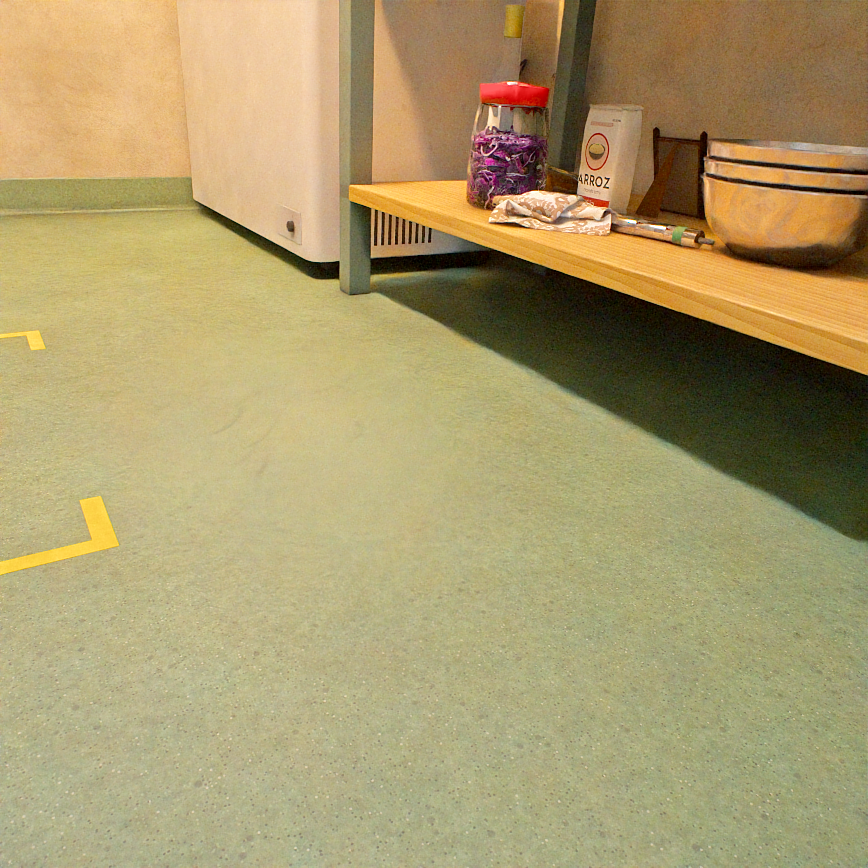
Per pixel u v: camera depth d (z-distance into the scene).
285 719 0.491
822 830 0.437
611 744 0.487
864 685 0.551
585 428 0.954
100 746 0.463
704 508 0.781
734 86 1.340
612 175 1.181
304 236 1.567
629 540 0.715
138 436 0.862
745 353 1.288
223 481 0.776
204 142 2.069
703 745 0.490
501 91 1.098
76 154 2.134
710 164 0.897
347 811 0.431
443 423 0.944
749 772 0.472
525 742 0.484
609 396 1.063
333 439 0.883
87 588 0.603
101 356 1.097
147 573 0.626
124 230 1.984
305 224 1.551
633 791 0.454
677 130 1.463
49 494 0.733
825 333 0.650
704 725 0.506
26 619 0.566
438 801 0.440
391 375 1.092
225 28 1.747
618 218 1.050
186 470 0.794
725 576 0.669
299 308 1.390
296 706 0.502
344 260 1.482
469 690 0.524
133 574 0.624
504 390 1.062
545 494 0.789
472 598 0.620
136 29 2.089
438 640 0.570
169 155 2.266
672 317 1.480
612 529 0.732
